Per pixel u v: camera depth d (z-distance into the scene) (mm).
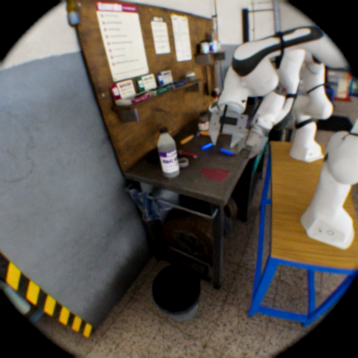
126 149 1007
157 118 1182
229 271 1326
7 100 526
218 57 1685
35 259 705
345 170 455
